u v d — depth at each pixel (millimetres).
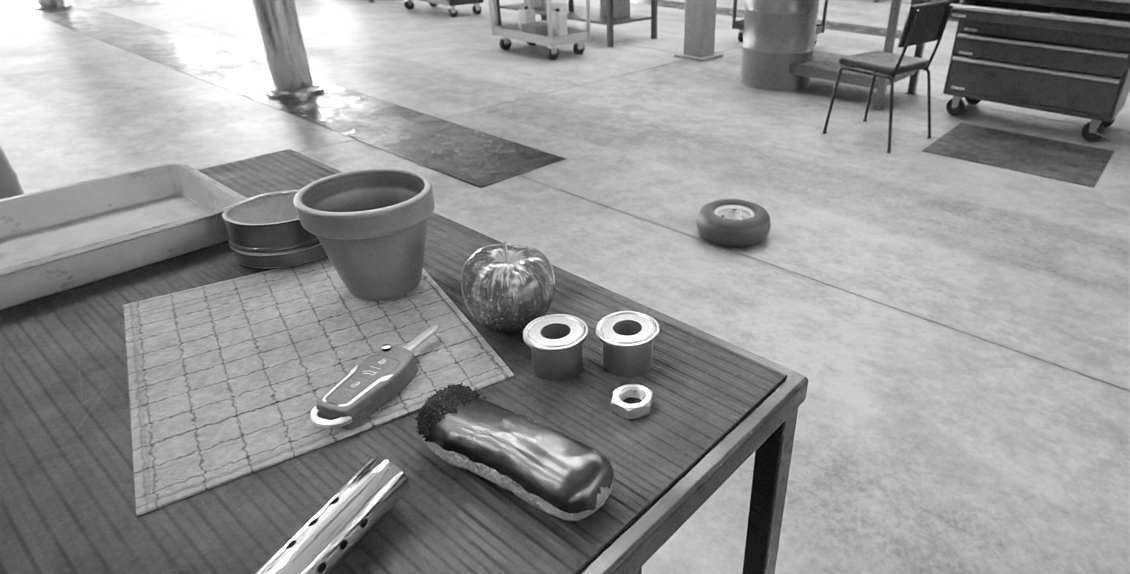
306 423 483
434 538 402
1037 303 2612
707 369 555
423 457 460
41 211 738
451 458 439
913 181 3743
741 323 2435
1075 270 2861
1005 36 4501
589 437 481
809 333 2389
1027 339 2391
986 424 1990
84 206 765
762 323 2439
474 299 559
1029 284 2743
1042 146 4340
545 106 4895
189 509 416
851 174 3816
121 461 449
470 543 400
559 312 625
